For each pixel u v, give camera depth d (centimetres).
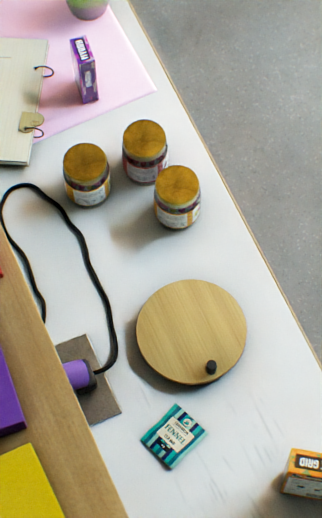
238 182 273.5
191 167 173.6
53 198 171.9
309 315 260.3
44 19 184.3
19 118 174.9
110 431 158.1
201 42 288.8
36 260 168.1
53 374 113.1
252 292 165.6
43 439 110.6
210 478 155.4
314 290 262.6
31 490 106.3
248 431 157.8
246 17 291.5
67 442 110.4
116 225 170.1
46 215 170.9
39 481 106.6
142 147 165.2
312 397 159.5
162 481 155.3
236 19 291.3
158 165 167.8
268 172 274.4
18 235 169.7
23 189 172.6
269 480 155.1
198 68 285.8
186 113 177.2
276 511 153.5
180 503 154.1
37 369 113.3
